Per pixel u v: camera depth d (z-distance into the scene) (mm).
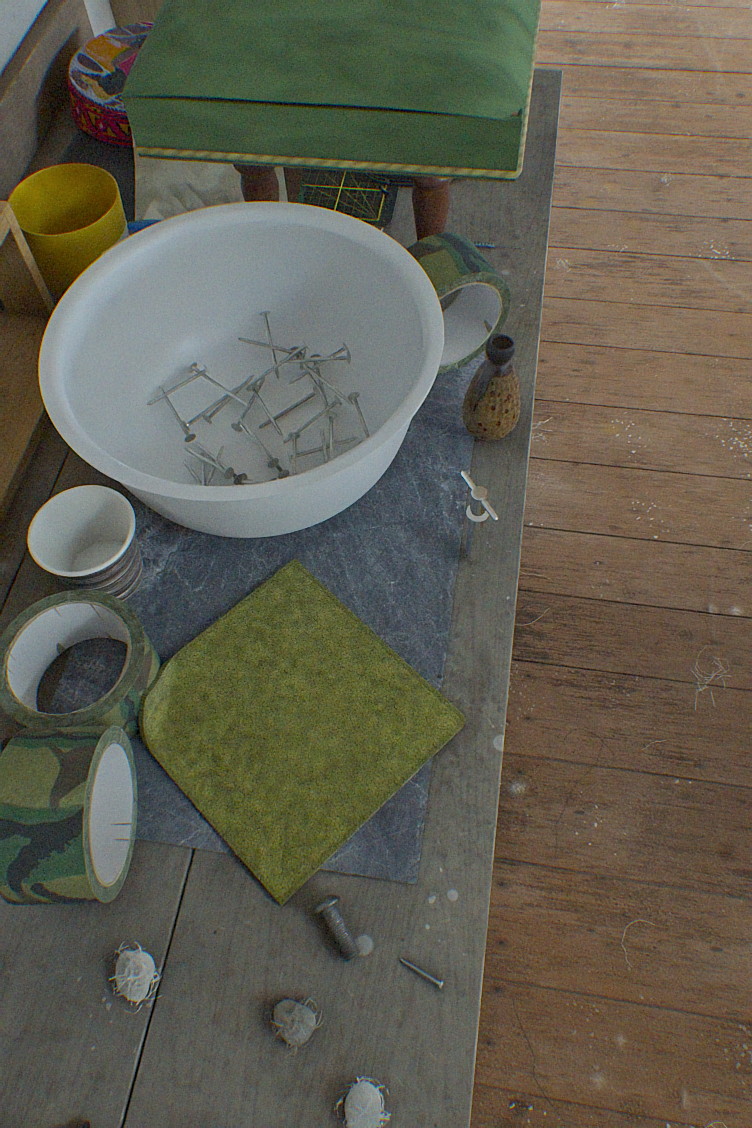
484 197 981
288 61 699
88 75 1052
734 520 1783
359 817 626
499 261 926
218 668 691
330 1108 541
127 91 728
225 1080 551
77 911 607
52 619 673
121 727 645
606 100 2537
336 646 697
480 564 737
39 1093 551
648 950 1379
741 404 1937
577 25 2744
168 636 713
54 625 680
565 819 1490
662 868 1442
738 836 1463
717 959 1368
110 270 753
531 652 1653
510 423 774
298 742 657
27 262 830
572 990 1356
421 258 771
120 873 595
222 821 629
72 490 703
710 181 2331
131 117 744
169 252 783
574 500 1826
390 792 634
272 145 744
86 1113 545
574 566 1744
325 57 695
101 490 704
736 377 1979
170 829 632
